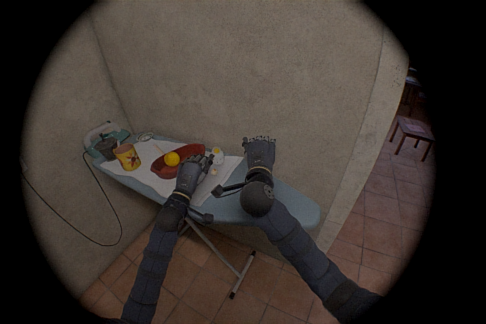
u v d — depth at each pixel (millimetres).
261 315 986
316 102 544
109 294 1117
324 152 625
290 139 665
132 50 799
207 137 886
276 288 1102
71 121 892
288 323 932
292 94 568
